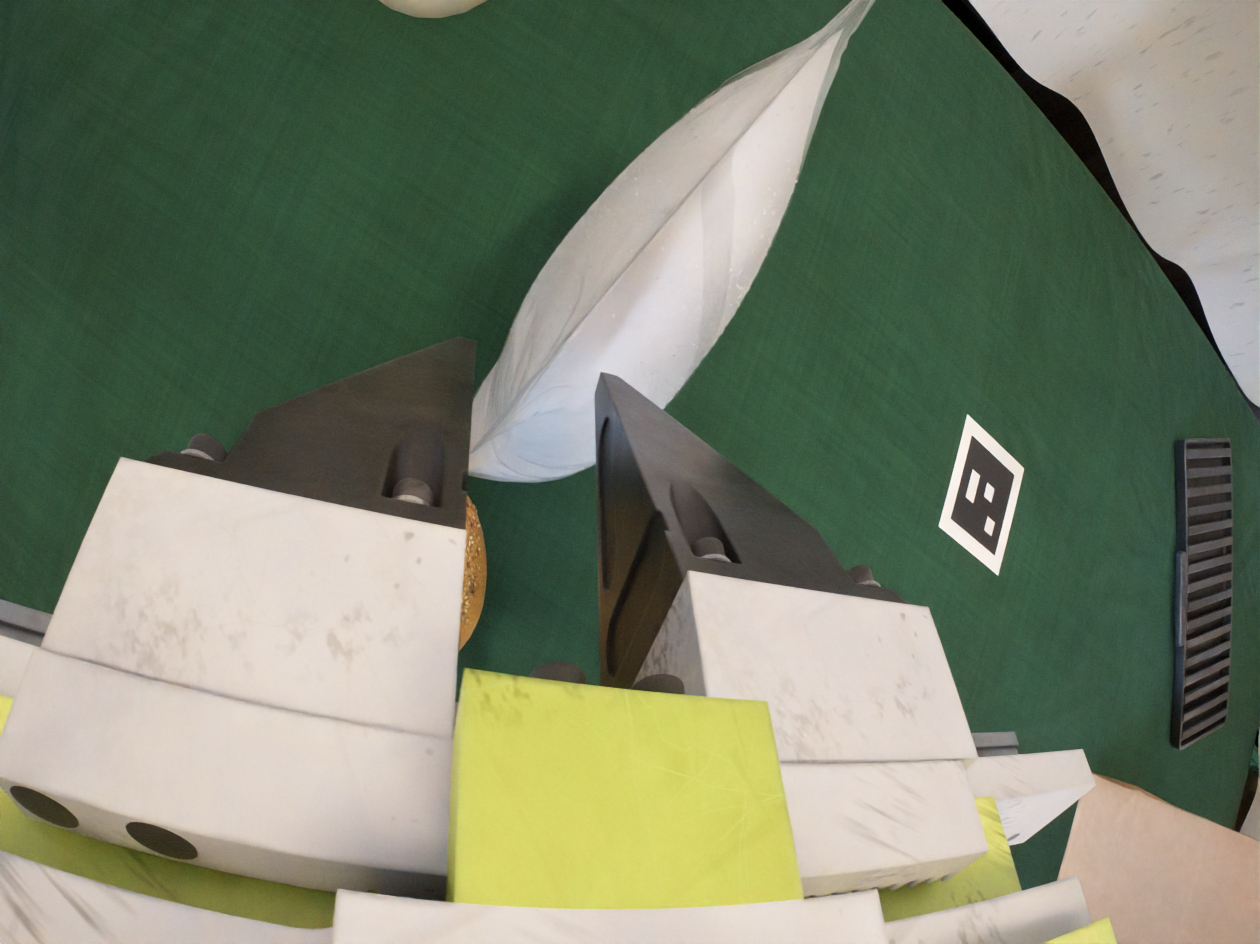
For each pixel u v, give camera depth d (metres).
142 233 0.260
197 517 0.059
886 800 0.066
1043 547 0.364
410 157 0.289
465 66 0.295
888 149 0.343
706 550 0.086
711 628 0.073
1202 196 0.332
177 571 0.055
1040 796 0.089
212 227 0.268
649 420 0.121
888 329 0.340
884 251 0.341
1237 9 0.247
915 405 0.343
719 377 0.318
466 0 0.287
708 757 0.051
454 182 0.293
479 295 0.295
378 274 0.285
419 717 0.056
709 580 0.078
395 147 0.287
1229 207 0.322
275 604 0.057
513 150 0.299
